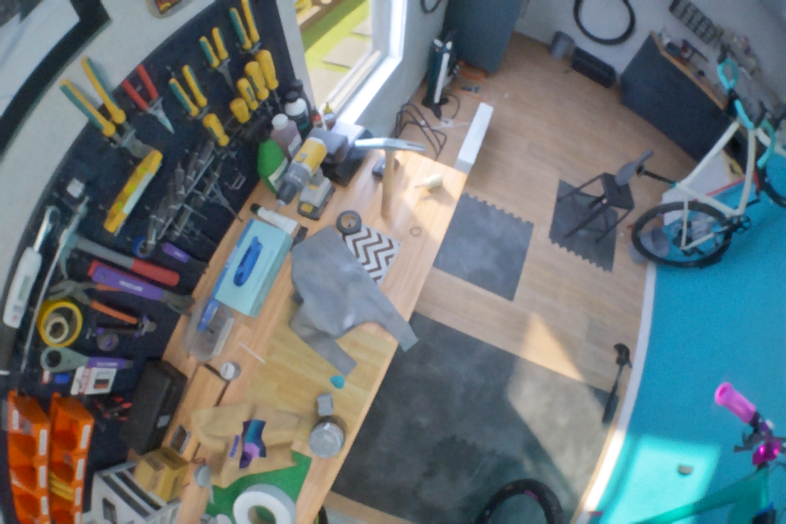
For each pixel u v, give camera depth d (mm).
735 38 813
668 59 1567
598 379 1610
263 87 596
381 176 852
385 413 1552
